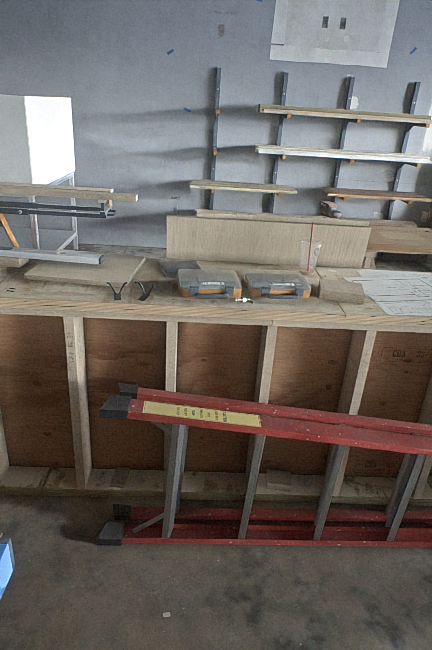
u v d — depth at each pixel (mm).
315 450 2203
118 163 5285
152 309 1697
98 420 2100
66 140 4675
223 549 1896
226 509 2038
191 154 5265
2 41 4769
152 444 2164
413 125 5018
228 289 1768
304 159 5318
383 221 5301
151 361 1981
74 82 4937
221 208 5524
